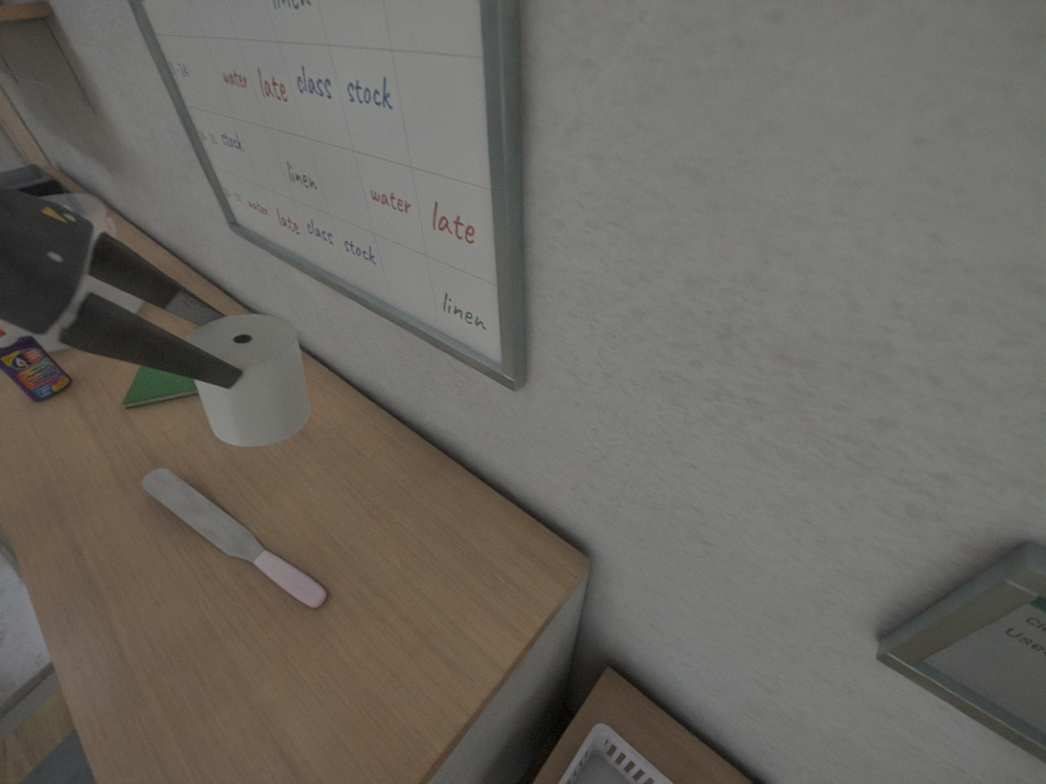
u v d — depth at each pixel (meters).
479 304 0.416
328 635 0.477
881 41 0.167
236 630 0.481
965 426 0.219
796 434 0.285
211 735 0.412
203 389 0.333
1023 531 0.227
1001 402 0.204
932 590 0.280
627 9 0.217
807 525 0.318
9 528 0.574
